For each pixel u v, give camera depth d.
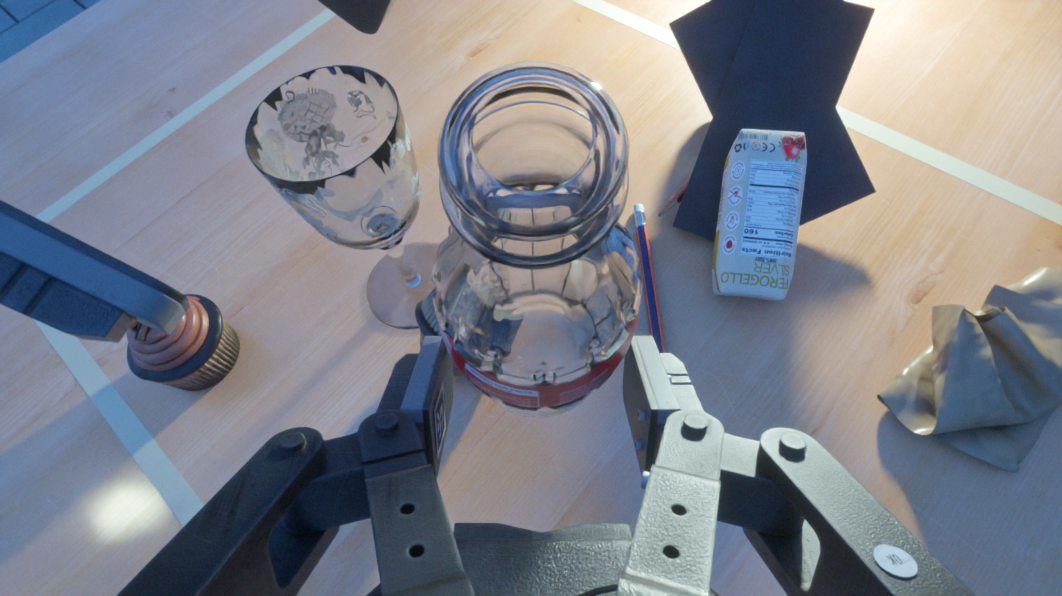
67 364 0.432
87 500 0.380
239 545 0.096
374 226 0.308
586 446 0.359
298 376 0.405
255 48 0.583
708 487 0.100
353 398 0.392
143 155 0.528
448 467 0.363
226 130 0.531
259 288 0.444
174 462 0.386
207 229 0.478
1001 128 0.433
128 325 0.106
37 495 0.386
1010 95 0.446
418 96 0.523
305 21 0.594
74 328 0.093
